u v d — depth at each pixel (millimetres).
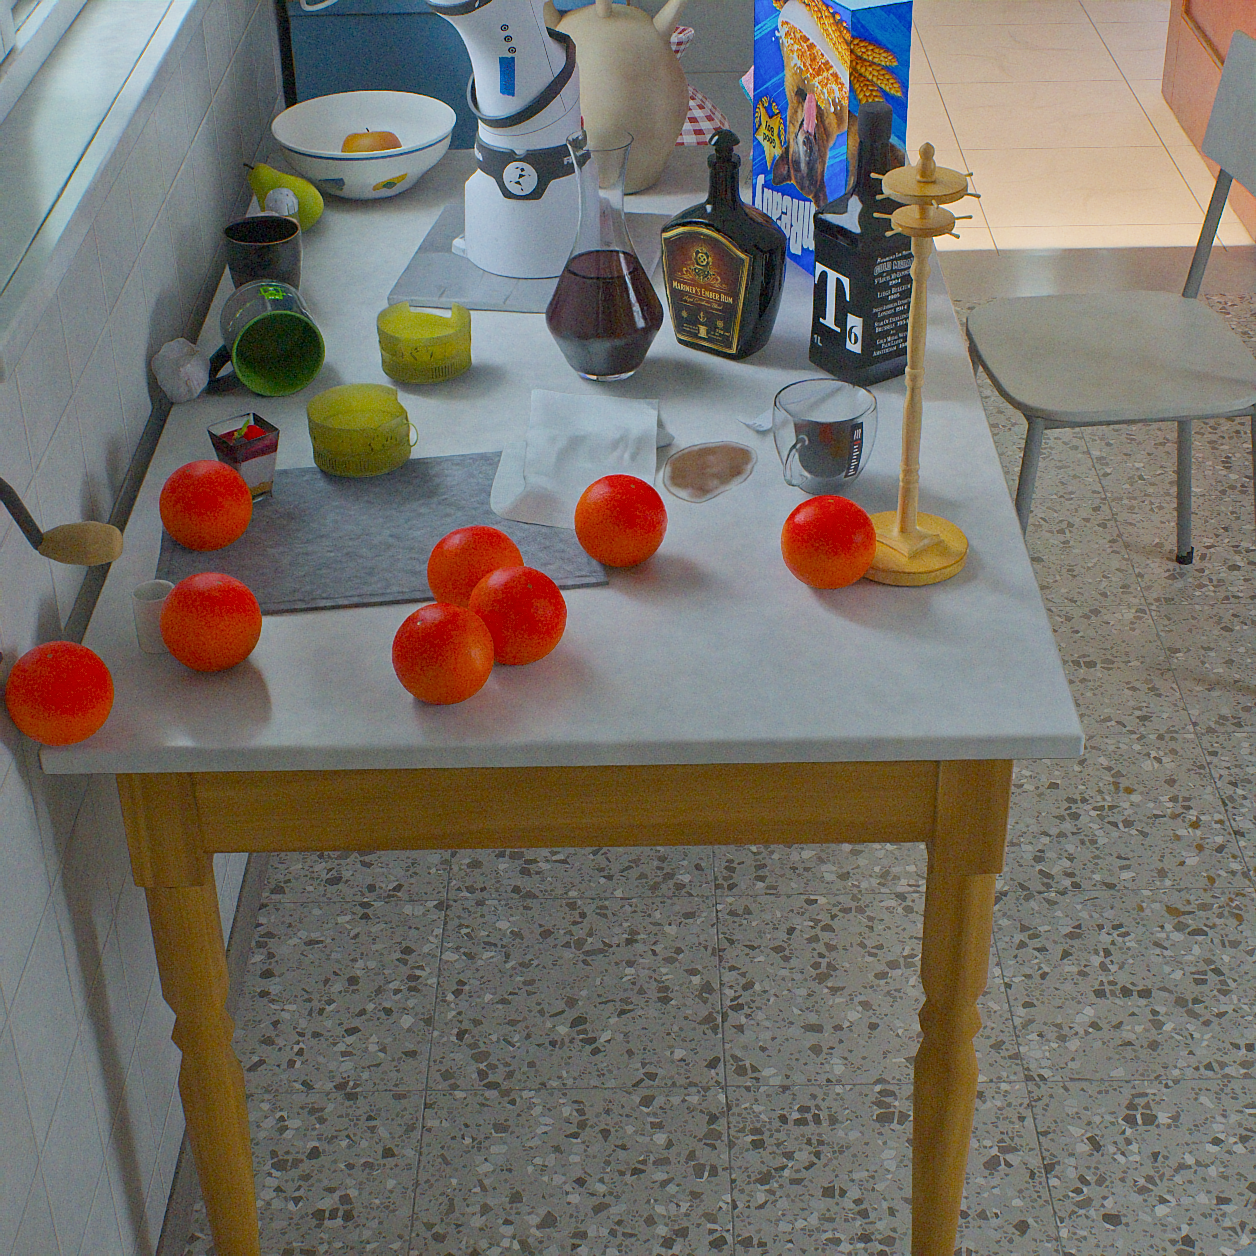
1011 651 1788
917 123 5060
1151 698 3077
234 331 2166
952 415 2144
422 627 1702
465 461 2073
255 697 1751
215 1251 2080
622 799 1781
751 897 2725
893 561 1880
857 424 1954
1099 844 2802
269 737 1704
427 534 1958
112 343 2039
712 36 3959
